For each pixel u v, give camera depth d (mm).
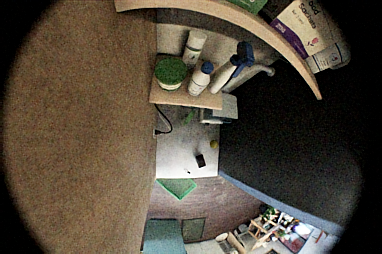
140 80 216
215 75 319
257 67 327
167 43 305
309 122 179
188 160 791
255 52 282
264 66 308
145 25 134
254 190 411
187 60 320
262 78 394
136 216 180
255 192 400
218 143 846
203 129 829
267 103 385
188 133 805
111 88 100
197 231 1614
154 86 354
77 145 52
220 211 1742
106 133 101
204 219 1664
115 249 53
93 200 60
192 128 814
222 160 787
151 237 973
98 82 71
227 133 748
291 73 223
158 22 200
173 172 764
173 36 270
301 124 215
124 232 98
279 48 72
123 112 149
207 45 308
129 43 107
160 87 345
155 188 1562
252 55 165
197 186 1693
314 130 158
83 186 52
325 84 87
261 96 420
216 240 1659
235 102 598
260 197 358
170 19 190
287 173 253
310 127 175
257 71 401
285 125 291
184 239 1544
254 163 454
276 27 58
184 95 372
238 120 621
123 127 154
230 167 667
